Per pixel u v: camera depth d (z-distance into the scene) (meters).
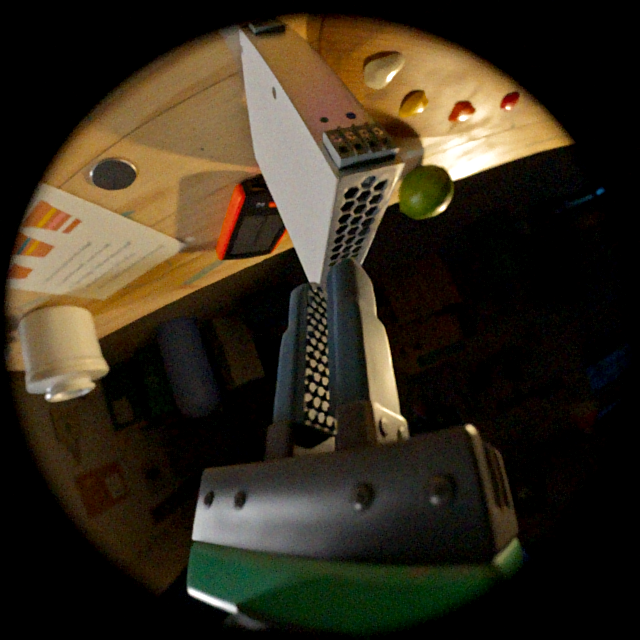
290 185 0.133
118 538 2.772
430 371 6.722
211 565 0.059
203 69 0.131
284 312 2.942
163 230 0.259
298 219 0.142
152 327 2.758
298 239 0.159
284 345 0.096
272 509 0.058
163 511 3.621
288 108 0.096
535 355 6.374
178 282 0.380
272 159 0.149
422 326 4.722
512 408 6.380
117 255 0.261
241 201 0.241
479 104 0.229
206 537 0.066
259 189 0.240
